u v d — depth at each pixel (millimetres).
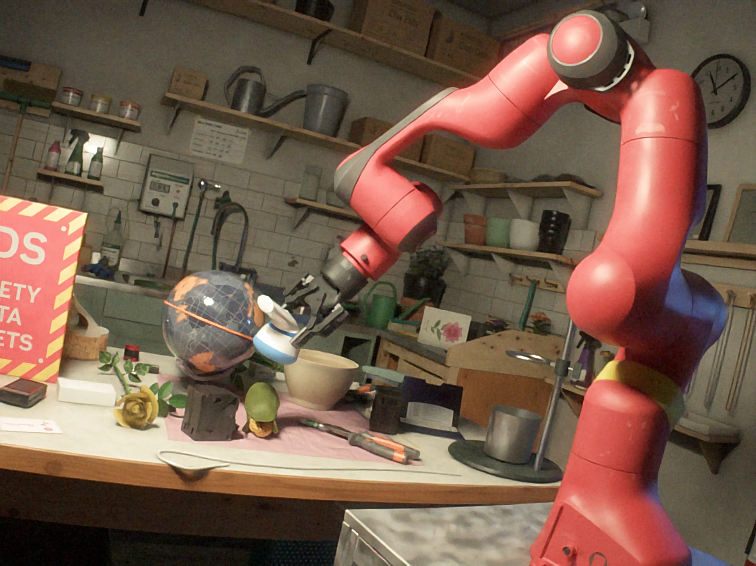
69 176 2970
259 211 3584
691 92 730
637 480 698
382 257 1096
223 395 1000
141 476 838
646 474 703
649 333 679
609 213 2829
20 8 2946
